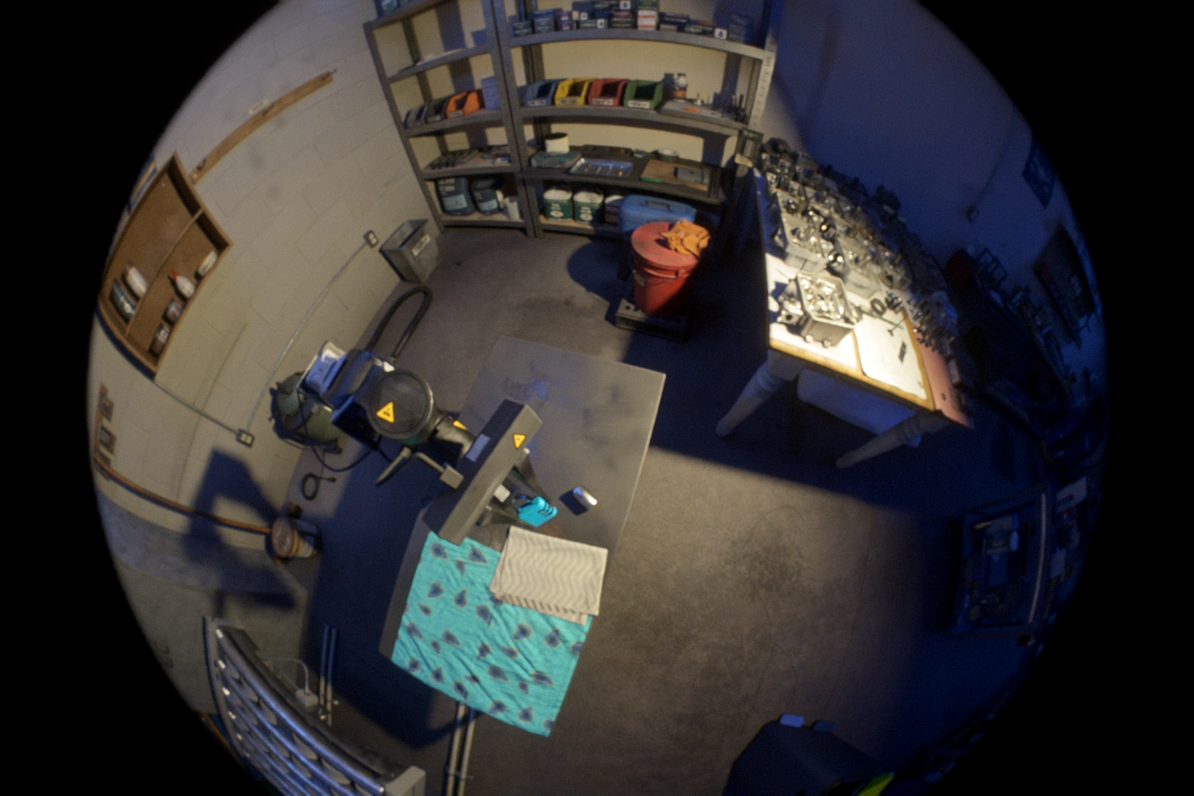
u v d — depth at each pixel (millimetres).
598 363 772
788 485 1253
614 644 1010
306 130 695
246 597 601
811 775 338
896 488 1185
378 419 205
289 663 730
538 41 761
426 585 551
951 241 982
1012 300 775
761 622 1004
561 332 1626
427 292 1767
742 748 715
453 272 1886
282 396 1015
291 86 425
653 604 1078
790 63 717
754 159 1060
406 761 637
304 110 603
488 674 470
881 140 813
